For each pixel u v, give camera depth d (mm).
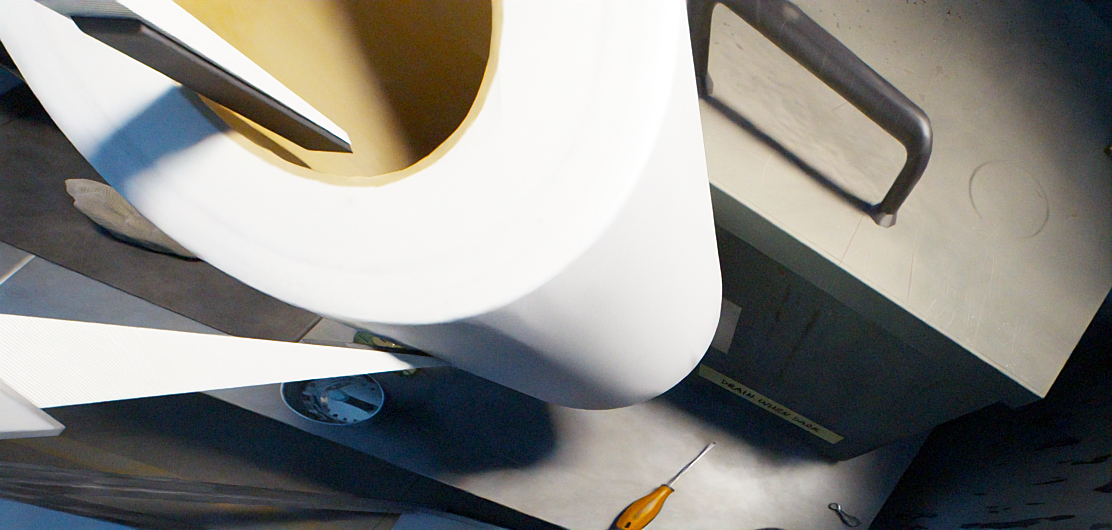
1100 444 330
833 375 253
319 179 70
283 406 302
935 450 590
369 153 100
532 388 138
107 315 276
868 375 238
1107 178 202
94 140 70
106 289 276
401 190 70
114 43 55
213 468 966
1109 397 356
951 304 177
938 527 454
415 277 75
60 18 64
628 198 71
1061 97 193
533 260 73
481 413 337
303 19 78
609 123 65
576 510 358
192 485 505
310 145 78
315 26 80
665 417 378
